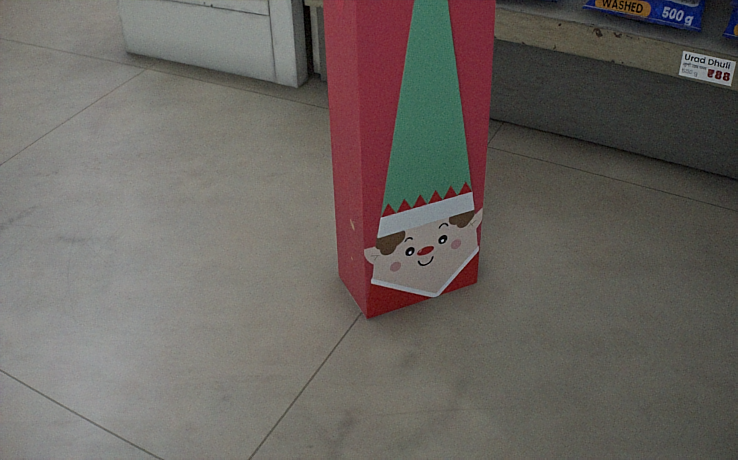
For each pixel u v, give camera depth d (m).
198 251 0.877
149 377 0.724
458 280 0.805
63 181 1.006
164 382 0.718
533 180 0.970
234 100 1.169
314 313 0.790
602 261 0.839
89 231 0.914
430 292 0.797
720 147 0.942
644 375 0.703
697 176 0.967
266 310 0.795
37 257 0.876
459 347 0.744
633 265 0.831
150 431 0.671
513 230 0.889
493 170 0.991
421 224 0.737
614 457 0.630
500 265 0.840
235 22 1.181
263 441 0.661
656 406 0.672
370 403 0.692
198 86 1.213
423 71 0.643
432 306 0.792
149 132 1.101
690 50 0.864
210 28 1.212
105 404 0.696
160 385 0.715
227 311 0.796
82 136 1.101
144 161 1.038
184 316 0.791
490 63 0.668
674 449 0.632
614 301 0.786
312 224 0.911
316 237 0.891
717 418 0.655
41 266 0.863
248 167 1.015
